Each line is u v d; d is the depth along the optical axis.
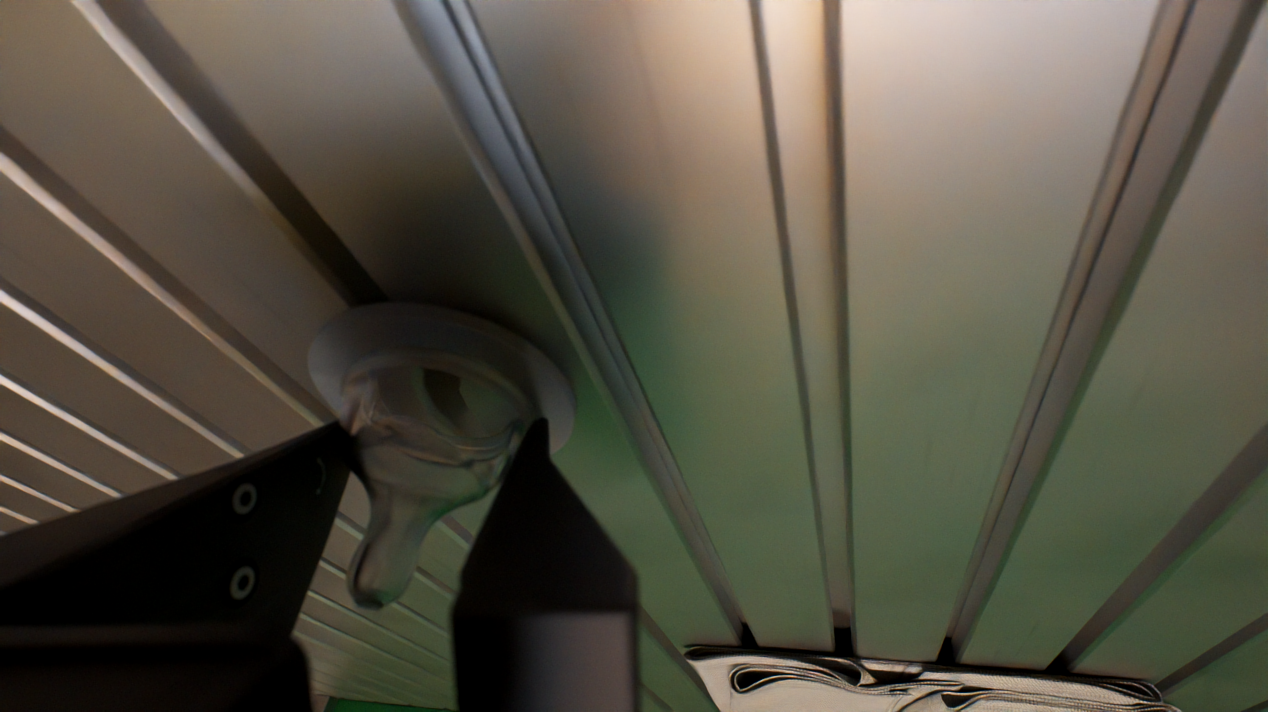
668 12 0.073
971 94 0.077
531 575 0.069
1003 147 0.081
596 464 0.166
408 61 0.082
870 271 0.101
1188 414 0.119
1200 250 0.090
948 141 0.082
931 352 0.115
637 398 0.159
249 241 0.114
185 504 0.092
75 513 0.088
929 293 0.103
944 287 0.102
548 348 0.128
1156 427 0.124
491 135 0.097
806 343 0.134
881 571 0.200
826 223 0.109
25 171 0.109
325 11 0.078
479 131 0.093
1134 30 0.069
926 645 0.256
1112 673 0.255
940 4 0.069
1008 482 0.169
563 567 0.070
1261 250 0.089
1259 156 0.078
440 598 0.293
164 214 0.111
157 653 0.058
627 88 0.081
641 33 0.076
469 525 0.213
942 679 0.278
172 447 0.192
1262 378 0.109
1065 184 0.085
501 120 0.101
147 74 0.090
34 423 0.191
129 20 0.087
